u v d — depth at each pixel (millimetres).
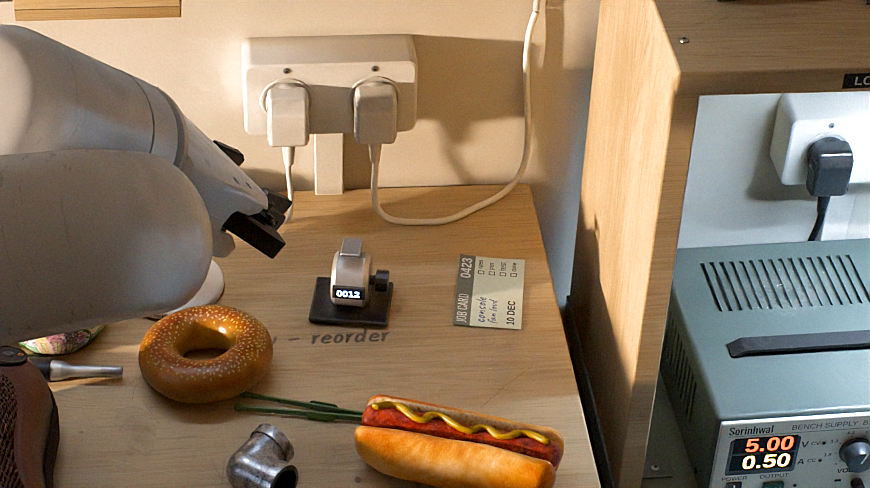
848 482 1441
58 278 733
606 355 1479
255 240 1031
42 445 1244
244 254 1494
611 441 1470
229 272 1475
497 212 1552
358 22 1473
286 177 1492
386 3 1464
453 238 1521
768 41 1219
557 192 1604
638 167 1330
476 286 1468
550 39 1502
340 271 1407
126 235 761
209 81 1494
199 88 1498
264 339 1359
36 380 1263
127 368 1378
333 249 1503
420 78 1513
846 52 1211
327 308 1432
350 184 1575
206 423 1333
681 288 1506
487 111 1541
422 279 1476
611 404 1465
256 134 1482
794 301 1497
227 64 1486
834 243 1562
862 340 1449
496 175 1585
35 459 1210
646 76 1292
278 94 1441
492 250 1509
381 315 1427
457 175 1581
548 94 1536
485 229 1532
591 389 1553
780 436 1396
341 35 1478
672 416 1529
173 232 801
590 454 1321
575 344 1613
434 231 1527
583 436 1336
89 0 1363
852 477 1438
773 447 1403
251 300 1447
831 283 1522
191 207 826
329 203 1554
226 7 1452
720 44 1214
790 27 1234
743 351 1435
